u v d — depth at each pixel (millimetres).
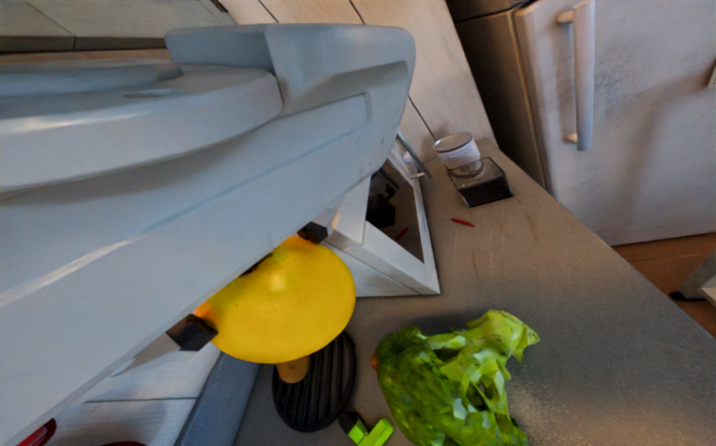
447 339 225
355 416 278
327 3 380
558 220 319
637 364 195
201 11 337
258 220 62
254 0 385
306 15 395
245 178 54
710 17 327
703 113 439
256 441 332
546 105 452
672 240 822
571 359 218
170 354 74
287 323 91
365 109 82
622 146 513
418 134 578
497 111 715
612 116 459
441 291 339
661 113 445
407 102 510
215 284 61
